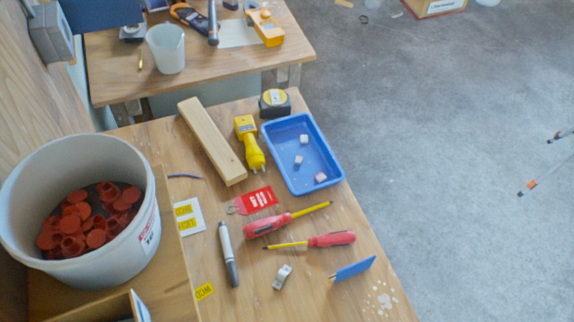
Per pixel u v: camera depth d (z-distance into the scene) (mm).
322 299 770
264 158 956
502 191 1953
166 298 393
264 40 1186
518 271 1719
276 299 767
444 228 1827
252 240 835
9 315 345
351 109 2228
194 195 891
